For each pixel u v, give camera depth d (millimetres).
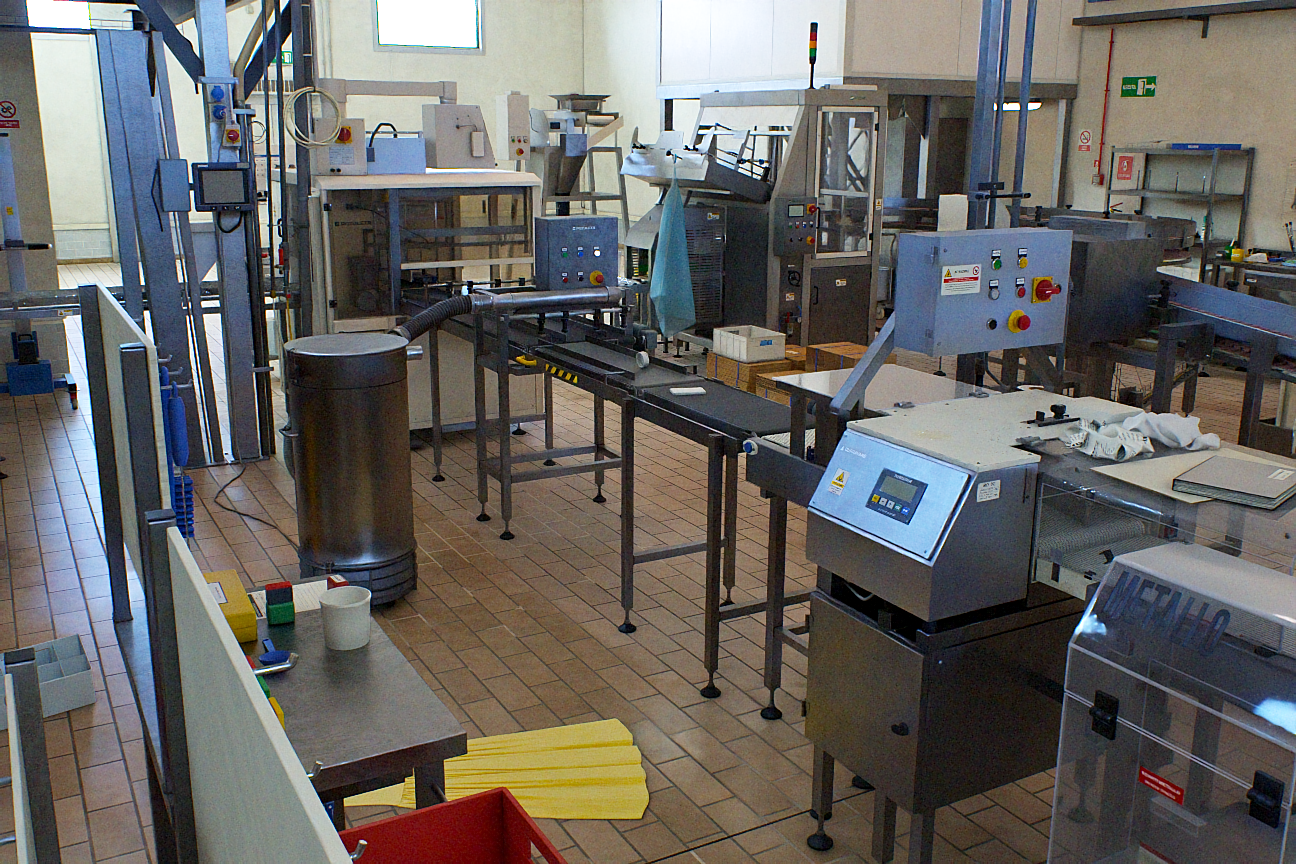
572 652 4299
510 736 3685
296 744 1872
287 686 2065
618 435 7321
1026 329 3002
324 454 4438
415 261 7073
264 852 786
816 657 2989
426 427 6944
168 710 1124
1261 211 9218
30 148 8138
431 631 4469
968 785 2797
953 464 2635
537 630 4485
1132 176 10207
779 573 3716
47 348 8449
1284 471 2486
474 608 4685
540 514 5823
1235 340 4709
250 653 2193
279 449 6954
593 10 18433
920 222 9376
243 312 6537
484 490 5698
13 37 7951
